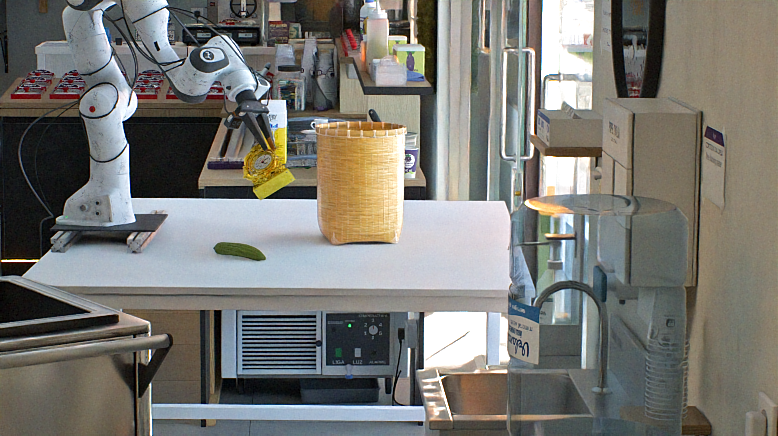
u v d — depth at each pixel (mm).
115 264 5150
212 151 7690
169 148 9704
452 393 4053
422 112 10820
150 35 5391
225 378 7761
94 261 5192
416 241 5551
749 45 2928
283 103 7010
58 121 9709
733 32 3037
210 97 9766
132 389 3931
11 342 3764
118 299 4864
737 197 3009
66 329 3879
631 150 3271
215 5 12201
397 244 5498
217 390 7397
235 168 7148
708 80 3224
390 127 5624
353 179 5435
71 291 4852
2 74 12788
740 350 2988
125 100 5505
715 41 3169
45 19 12747
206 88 5377
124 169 5524
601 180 3547
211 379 7338
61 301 4079
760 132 2858
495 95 7565
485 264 5191
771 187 2791
